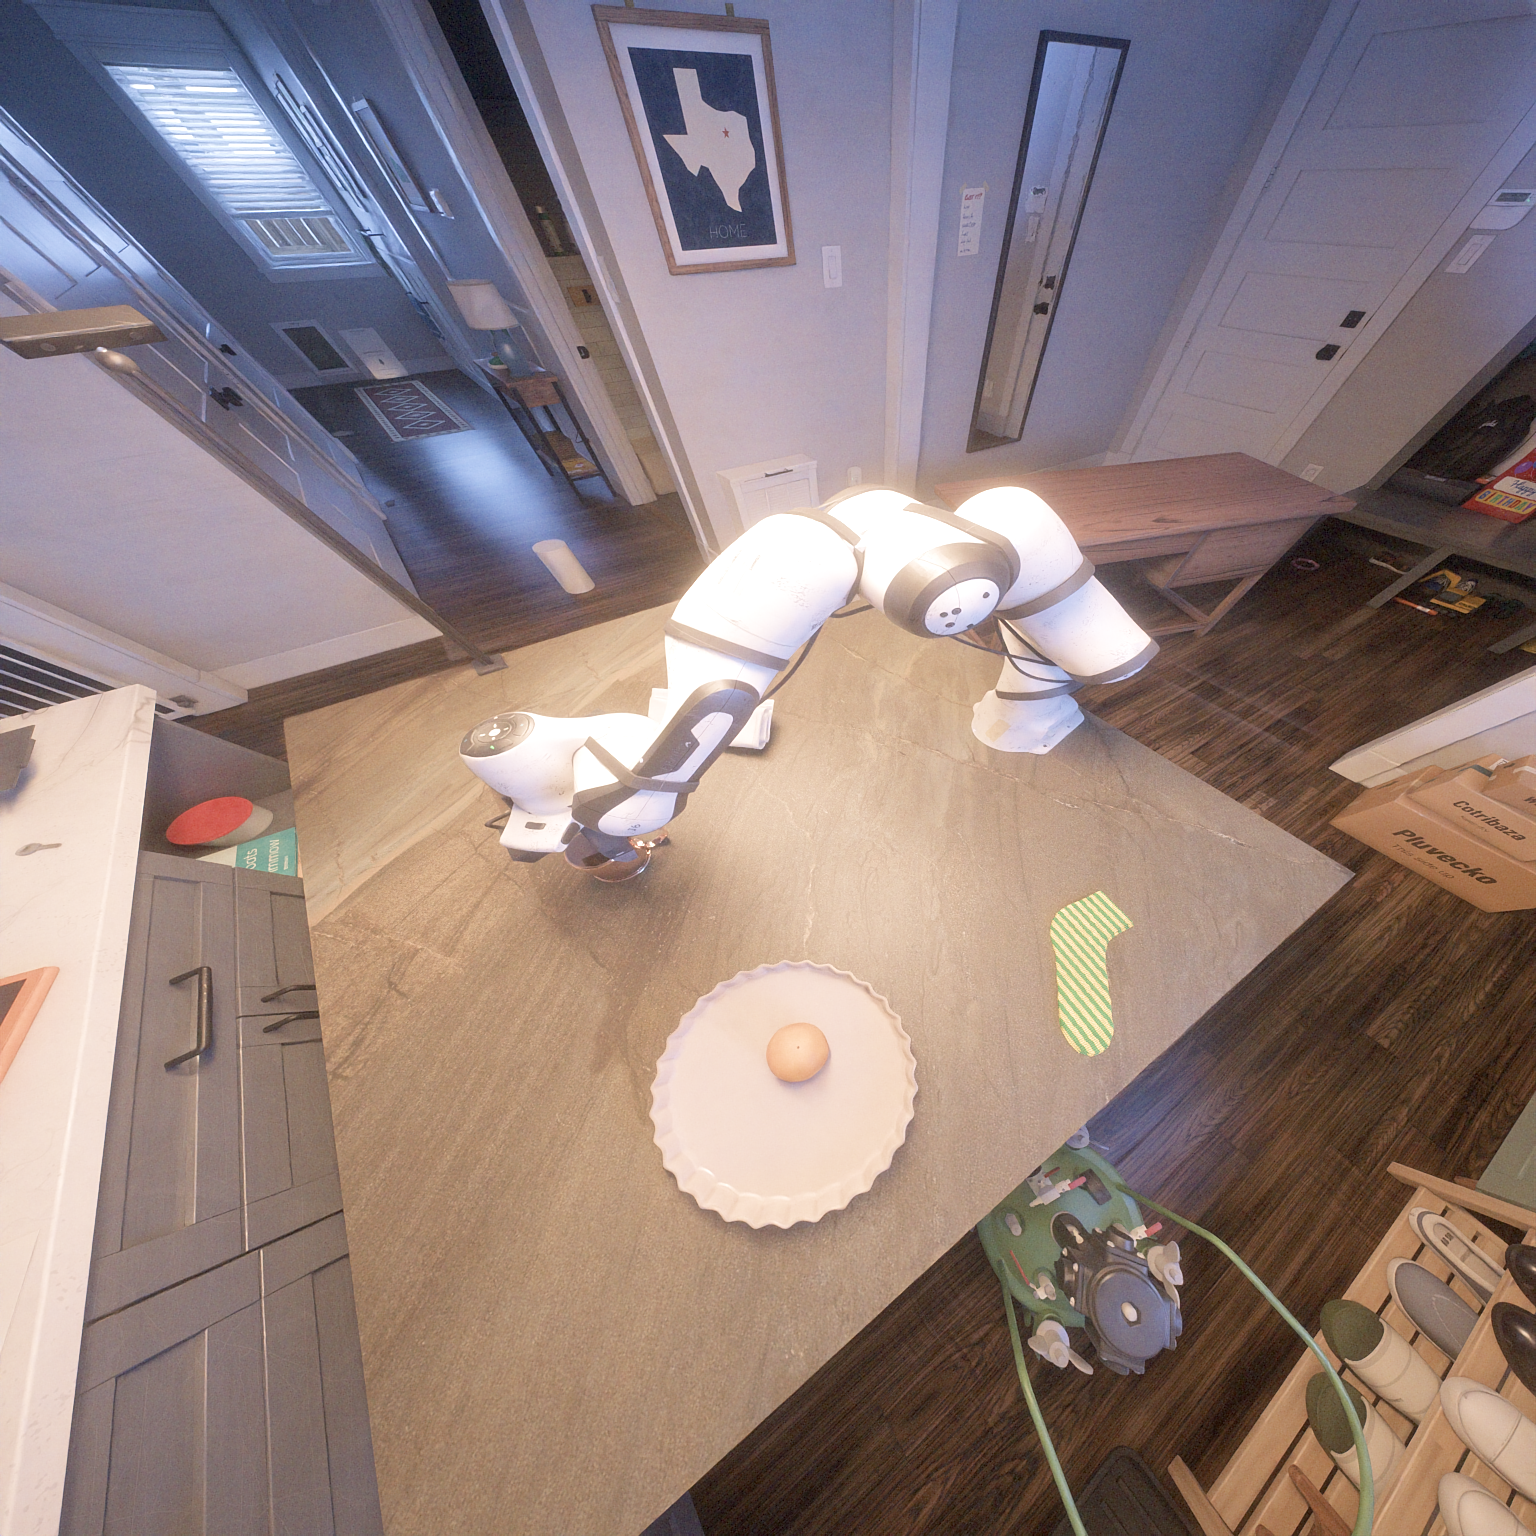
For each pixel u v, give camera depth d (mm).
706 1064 586
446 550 2865
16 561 1500
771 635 395
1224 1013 1264
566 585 2506
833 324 1924
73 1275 424
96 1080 514
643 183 1380
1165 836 789
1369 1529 471
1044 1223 767
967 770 879
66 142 3633
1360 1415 795
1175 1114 1129
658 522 3081
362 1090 575
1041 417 2902
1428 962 1343
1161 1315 574
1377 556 2732
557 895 730
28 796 735
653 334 1662
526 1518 391
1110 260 2320
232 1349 486
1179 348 2813
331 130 3094
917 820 812
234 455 635
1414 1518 647
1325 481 2709
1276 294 2421
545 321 2333
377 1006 634
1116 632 570
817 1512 796
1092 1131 1110
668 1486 400
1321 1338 863
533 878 748
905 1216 503
